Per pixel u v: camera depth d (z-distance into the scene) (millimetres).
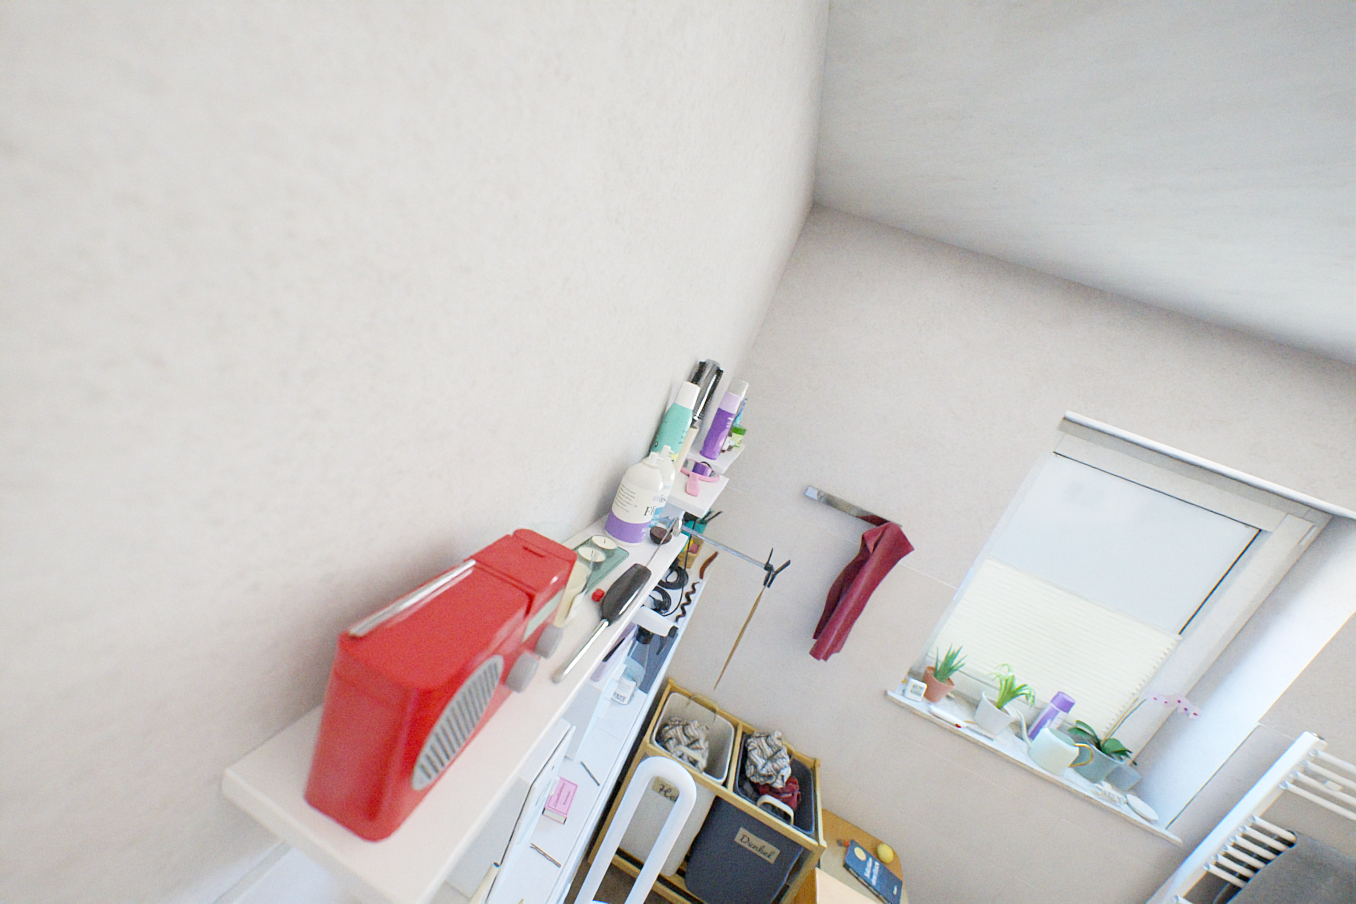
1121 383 1379
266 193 170
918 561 1612
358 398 243
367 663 231
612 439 651
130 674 196
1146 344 1349
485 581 323
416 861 255
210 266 164
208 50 142
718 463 1233
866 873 1590
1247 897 1377
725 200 669
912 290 1493
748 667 1838
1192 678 1616
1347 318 1036
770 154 790
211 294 168
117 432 160
